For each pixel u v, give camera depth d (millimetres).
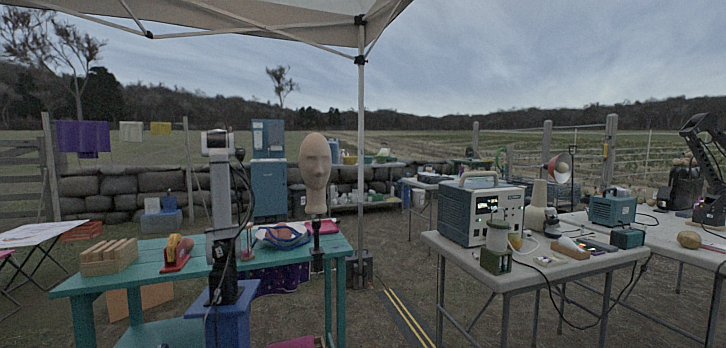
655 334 1841
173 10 1750
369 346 1717
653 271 2735
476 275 1028
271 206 4166
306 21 2034
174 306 2113
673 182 1866
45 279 2503
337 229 1396
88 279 923
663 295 2309
